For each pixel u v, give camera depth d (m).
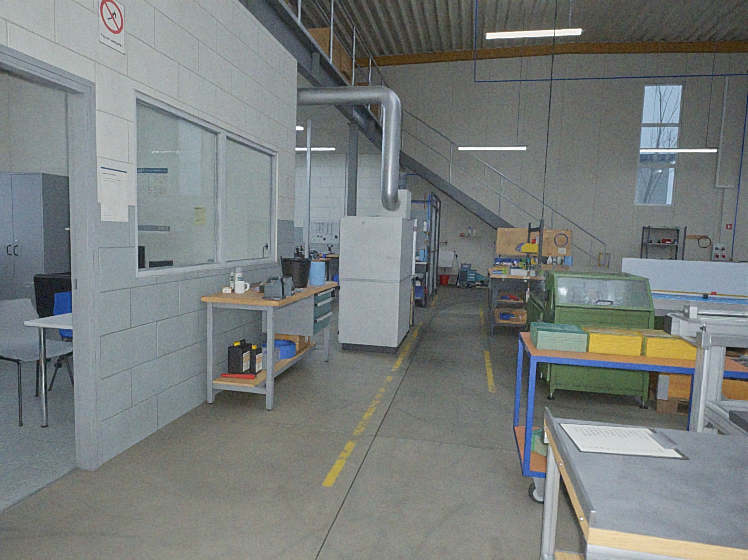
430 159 13.939
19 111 5.942
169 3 3.157
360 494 2.544
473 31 12.145
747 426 1.752
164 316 3.274
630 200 12.993
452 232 13.988
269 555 2.041
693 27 11.541
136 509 2.340
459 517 2.365
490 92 13.465
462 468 2.868
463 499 2.529
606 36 12.523
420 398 4.080
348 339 5.646
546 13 11.154
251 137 4.406
